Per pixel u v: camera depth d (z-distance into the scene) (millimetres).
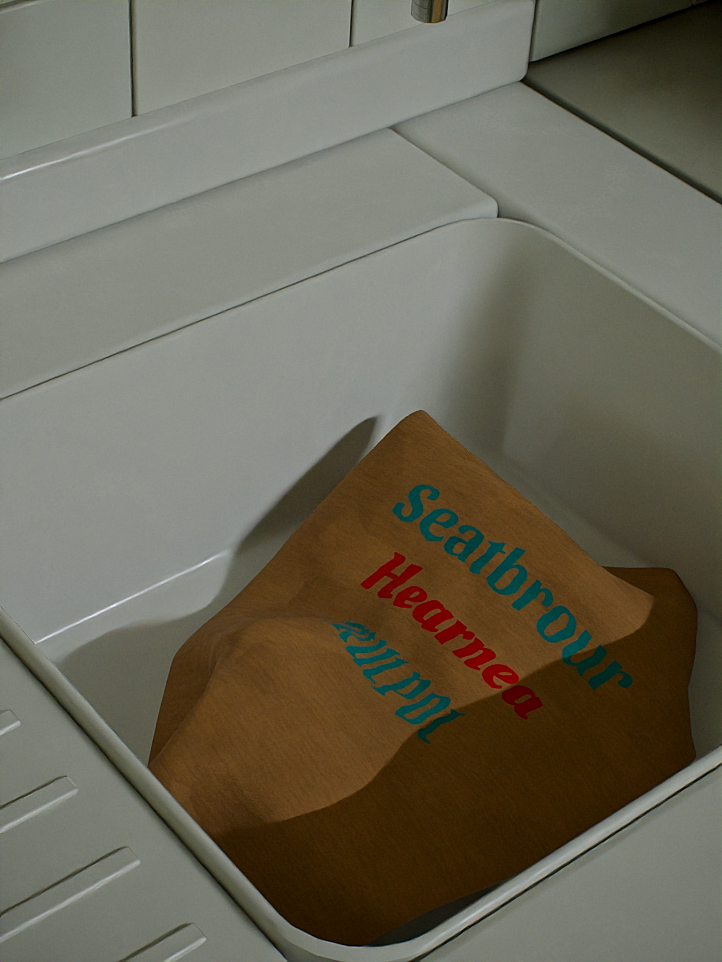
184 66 1058
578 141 1179
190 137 1071
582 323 1095
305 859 887
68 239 1057
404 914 869
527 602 1000
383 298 1088
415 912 869
